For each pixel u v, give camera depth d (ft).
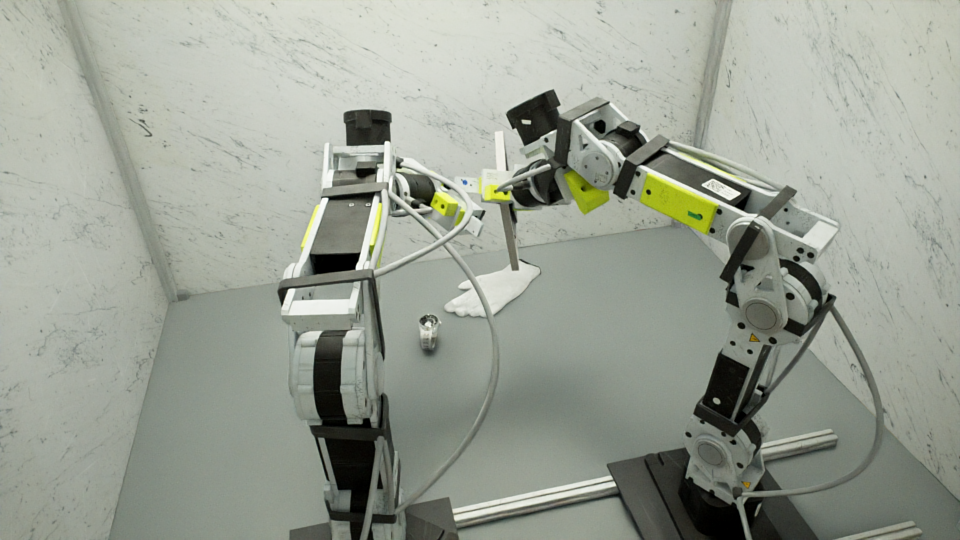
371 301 1.962
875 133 3.287
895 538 2.900
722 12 4.295
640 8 4.221
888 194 3.264
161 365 4.047
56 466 2.691
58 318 2.906
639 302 4.456
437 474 2.274
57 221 3.041
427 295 4.579
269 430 3.592
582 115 2.462
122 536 3.075
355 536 2.388
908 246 3.193
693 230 5.191
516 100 4.383
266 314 4.444
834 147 3.574
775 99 3.992
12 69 2.832
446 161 4.518
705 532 2.867
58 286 2.952
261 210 4.411
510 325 4.287
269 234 4.524
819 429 3.506
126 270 3.844
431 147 4.434
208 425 3.632
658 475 3.143
